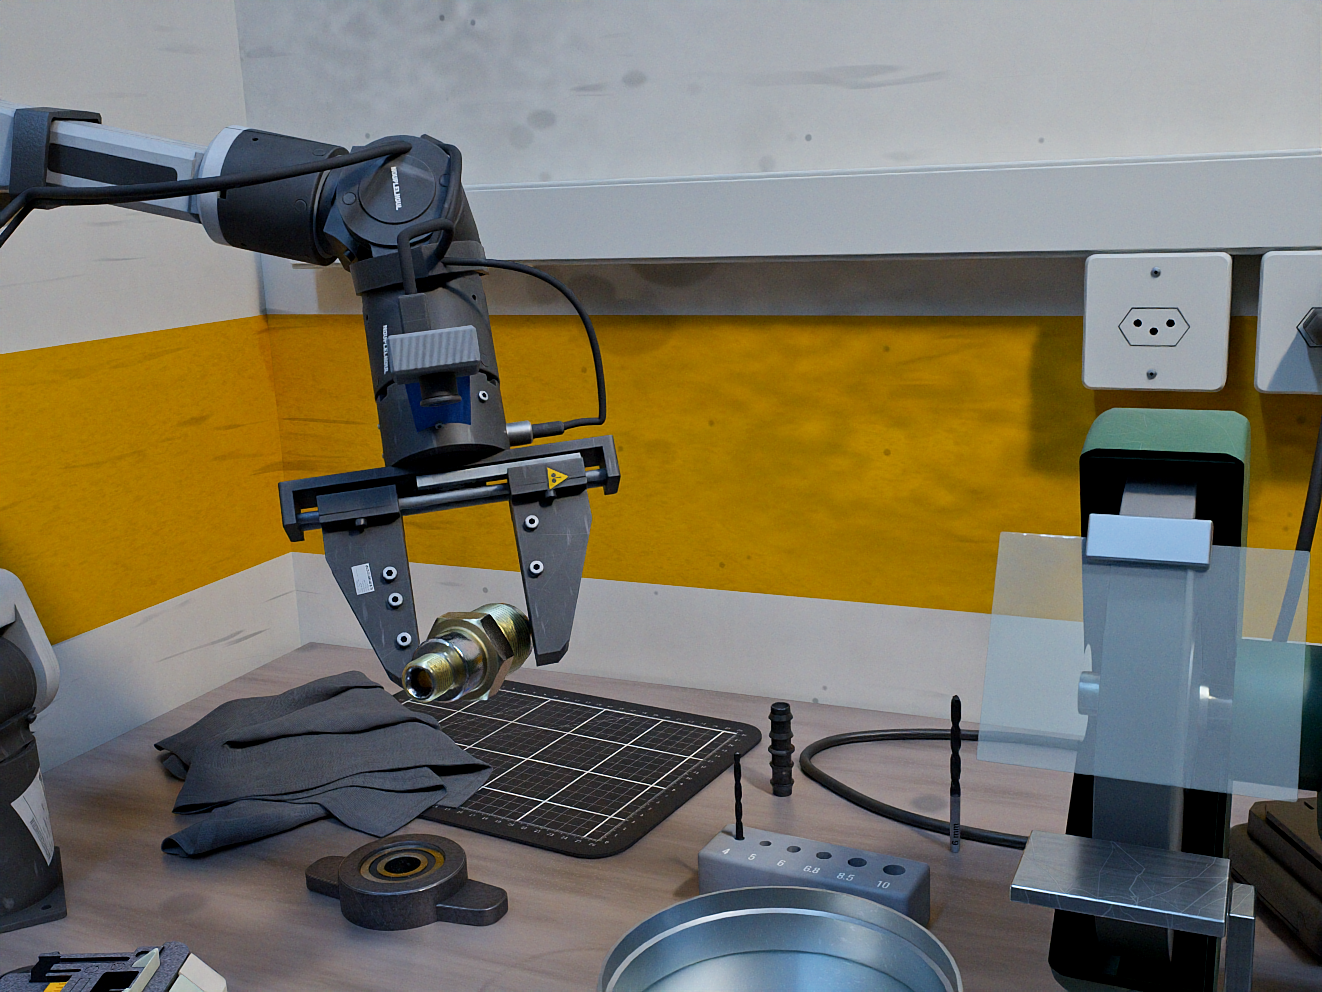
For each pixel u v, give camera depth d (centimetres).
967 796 87.0
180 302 108.1
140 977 58.5
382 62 107.4
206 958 71.9
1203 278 82.6
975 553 96.6
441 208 63.0
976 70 89.5
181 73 106.9
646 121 99.6
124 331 103.1
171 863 82.4
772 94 95.4
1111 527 47.2
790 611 103.4
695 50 96.9
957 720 78.2
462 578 115.1
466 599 115.4
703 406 102.7
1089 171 84.3
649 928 53.7
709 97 97.2
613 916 74.4
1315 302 80.4
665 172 99.8
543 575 60.2
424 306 56.5
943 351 94.4
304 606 122.8
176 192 58.5
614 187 97.4
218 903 77.5
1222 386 83.6
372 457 116.2
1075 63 87.0
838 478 99.6
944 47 90.0
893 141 92.7
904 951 53.0
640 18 98.0
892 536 98.9
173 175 65.4
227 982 69.6
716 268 99.8
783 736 86.9
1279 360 81.8
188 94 107.7
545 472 61.1
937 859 79.2
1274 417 86.8
